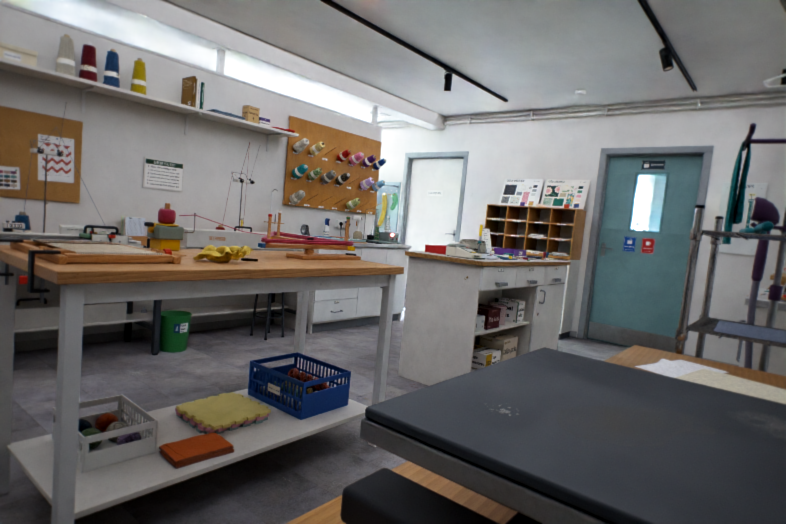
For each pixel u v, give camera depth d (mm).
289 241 2144
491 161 6284
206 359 3551
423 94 5700
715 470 352
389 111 5961
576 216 5321
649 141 5147
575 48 3926
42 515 1676
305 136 4945
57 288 3471
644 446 382
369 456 2311
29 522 1634
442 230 6848
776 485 337
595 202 5477
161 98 3854
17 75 3153
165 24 3764
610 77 4531
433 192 6935
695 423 445
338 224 5431
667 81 4497
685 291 1386
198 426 1996
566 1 3170
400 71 4928
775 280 1821
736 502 309
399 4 3435
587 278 5537
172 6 3773
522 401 460
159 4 3699
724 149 4741
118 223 3726
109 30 4530
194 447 1807
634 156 5299
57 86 3324
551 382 530
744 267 4649
